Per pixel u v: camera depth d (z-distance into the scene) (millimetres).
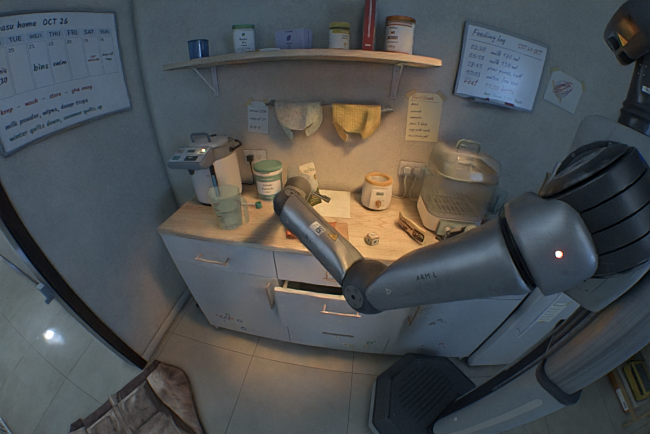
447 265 250
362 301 356
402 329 999
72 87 552
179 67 696
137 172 1000
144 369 1030
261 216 927
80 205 700
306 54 649
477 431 494
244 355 1208
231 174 944
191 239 830
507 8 572
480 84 761
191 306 1449
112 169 844
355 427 919
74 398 754
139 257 1063
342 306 847
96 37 571
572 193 140
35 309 1118
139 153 992
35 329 989
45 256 549
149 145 1050
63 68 487
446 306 864
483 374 1103
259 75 870
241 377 1098
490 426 450
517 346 960
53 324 1078
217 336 1289
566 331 350
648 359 772
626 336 192
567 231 144
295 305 886
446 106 847
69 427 614
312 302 857
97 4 510
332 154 1046
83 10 459
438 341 1041
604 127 166
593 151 166
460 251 241
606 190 116
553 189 163
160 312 1227
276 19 731
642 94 152
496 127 853
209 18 732
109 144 804
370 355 1250
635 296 186
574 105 705
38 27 324
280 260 821
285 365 1181
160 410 850
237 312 1109
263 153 1076
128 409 806
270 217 923
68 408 693
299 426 916
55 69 457
